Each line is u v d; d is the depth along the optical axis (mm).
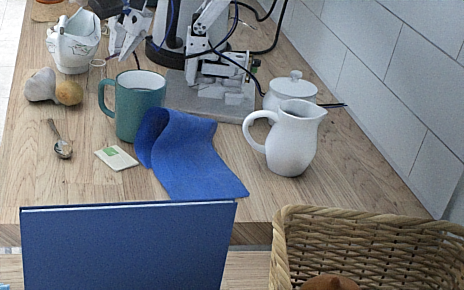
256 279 702
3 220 777
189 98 1056
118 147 927
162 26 1176
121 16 1006
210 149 937
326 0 1161
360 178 888
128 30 997
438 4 809
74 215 558
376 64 973
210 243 600
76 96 1014
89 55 1127
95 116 1018
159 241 590
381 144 959
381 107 958
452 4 780
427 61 834
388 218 612
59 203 812
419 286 646
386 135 943
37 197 821
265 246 820
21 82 1117
